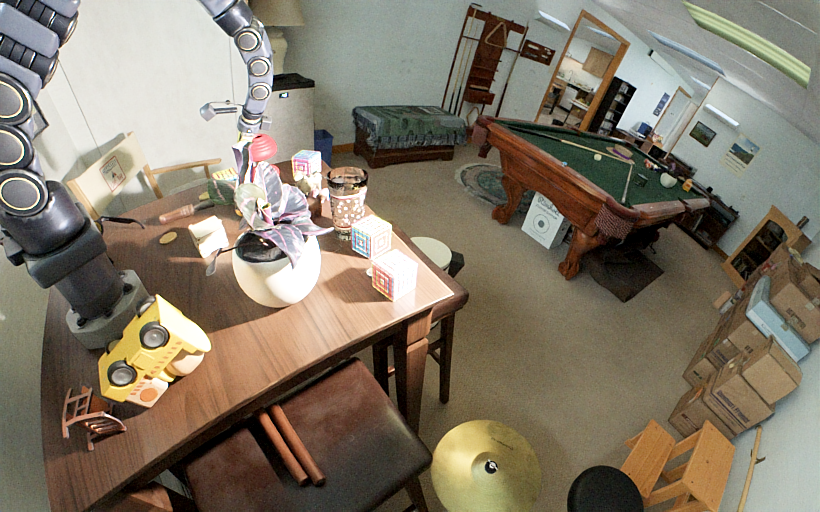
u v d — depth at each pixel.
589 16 2.687
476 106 2.956
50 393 0.158
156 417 0.263
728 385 1.566
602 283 2.444
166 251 0.376
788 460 1.145
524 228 2.529
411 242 0.932
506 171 2.081
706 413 1.727
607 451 1.633
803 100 1.905
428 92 2.466
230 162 1.100
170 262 0.372
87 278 0.184
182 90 0.613
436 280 0.633
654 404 1.975
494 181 2.932
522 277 2.171
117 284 0.245
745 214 4.083
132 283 0.278
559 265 2.332
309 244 0.407
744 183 3.849
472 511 0.791
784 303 1.593
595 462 1.567
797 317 1.577
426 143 2.493
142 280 0.324
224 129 0.937
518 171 2.011
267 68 0.278
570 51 6.997
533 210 2.383
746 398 1.534
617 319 2.330
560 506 1.365
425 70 2.225
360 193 0.522
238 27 0.186
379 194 2.130
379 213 1.998
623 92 4.238
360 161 2.326
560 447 1.540
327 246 0.566
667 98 5.559
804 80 1.503
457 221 2.279
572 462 1.518
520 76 3.028
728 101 3.308
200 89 0.682
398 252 0.550
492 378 1.609
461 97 2.785
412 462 0.575
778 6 0.837
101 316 0.226
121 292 0.256
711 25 1.625
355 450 0.537
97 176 0.387
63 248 0.134
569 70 7.394
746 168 3.712
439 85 2.477
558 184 1.684
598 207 1.647
